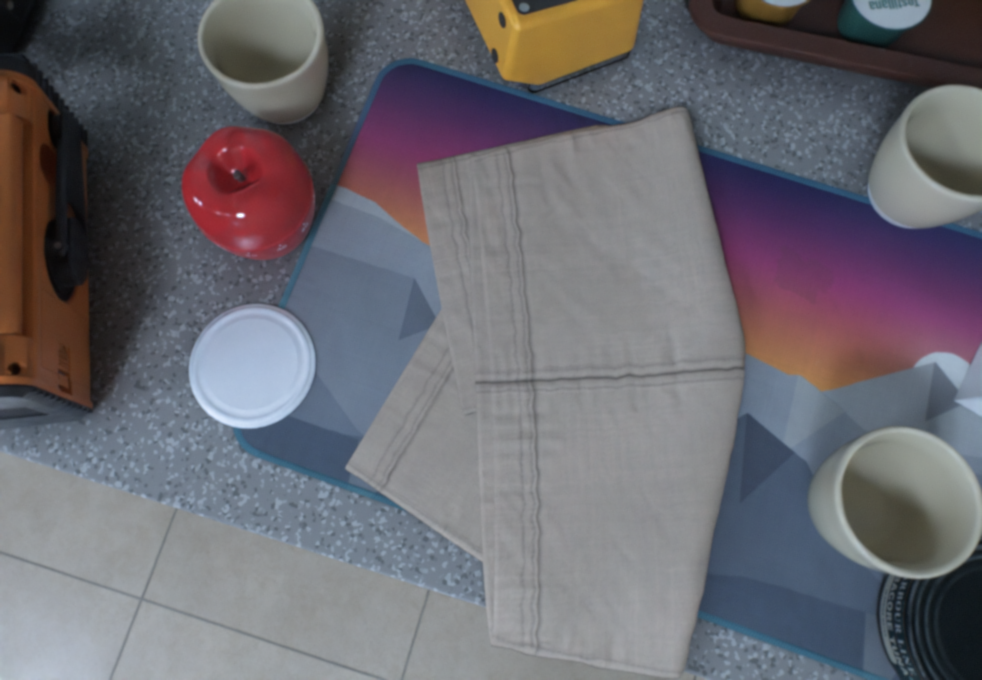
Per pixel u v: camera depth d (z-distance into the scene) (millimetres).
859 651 370
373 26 458
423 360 404
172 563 1259
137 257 423
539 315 405
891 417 397
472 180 428
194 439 398
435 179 430
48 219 362
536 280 410
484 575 378
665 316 402
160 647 1227
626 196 424
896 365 404
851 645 370
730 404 385
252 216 362
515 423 393
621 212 421
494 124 440
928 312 411
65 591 1250
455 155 436
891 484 379
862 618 373
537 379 397
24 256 343
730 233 423
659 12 459
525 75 423
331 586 1248
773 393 401
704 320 396
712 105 444
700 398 387
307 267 420
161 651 1226
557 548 378
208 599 1245
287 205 370
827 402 399
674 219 412
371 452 392
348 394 402
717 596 376
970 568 350
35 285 341
